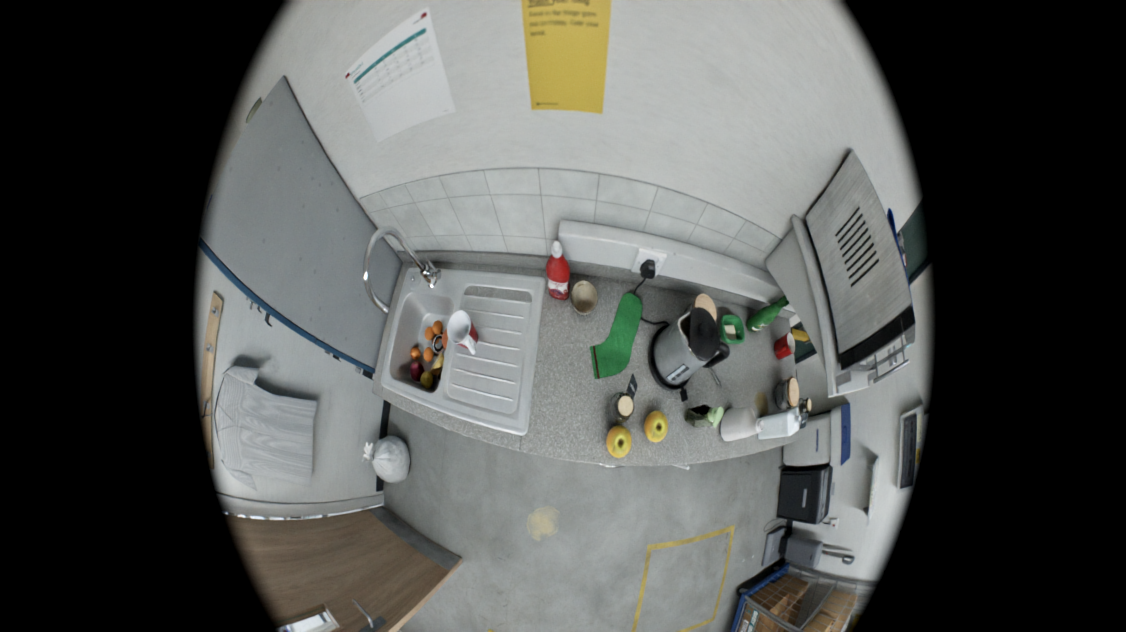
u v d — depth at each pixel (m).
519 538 1.260
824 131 0.137
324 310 0.430
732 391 0.659
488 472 1.402
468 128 0.390
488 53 0.260
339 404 0.929
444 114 0.352
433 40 0.214
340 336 0.514
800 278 0.358
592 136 0.397
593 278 0.796
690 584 1.055
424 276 0.736
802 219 0.341
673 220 0.528
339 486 0.797
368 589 0.429
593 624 1.017
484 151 0.443
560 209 0.574
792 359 0.674
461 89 0.313
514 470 1.411
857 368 0.170
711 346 0.487
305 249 0.318
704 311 0.517
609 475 1.393
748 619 0.604
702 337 0.493
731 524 1.172
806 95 0.124
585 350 0.721
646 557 1.184
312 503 0.495
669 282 0.746
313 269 0.364
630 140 0.387
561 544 1.249
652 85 0.282
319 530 0.441
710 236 0.533
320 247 0.384
